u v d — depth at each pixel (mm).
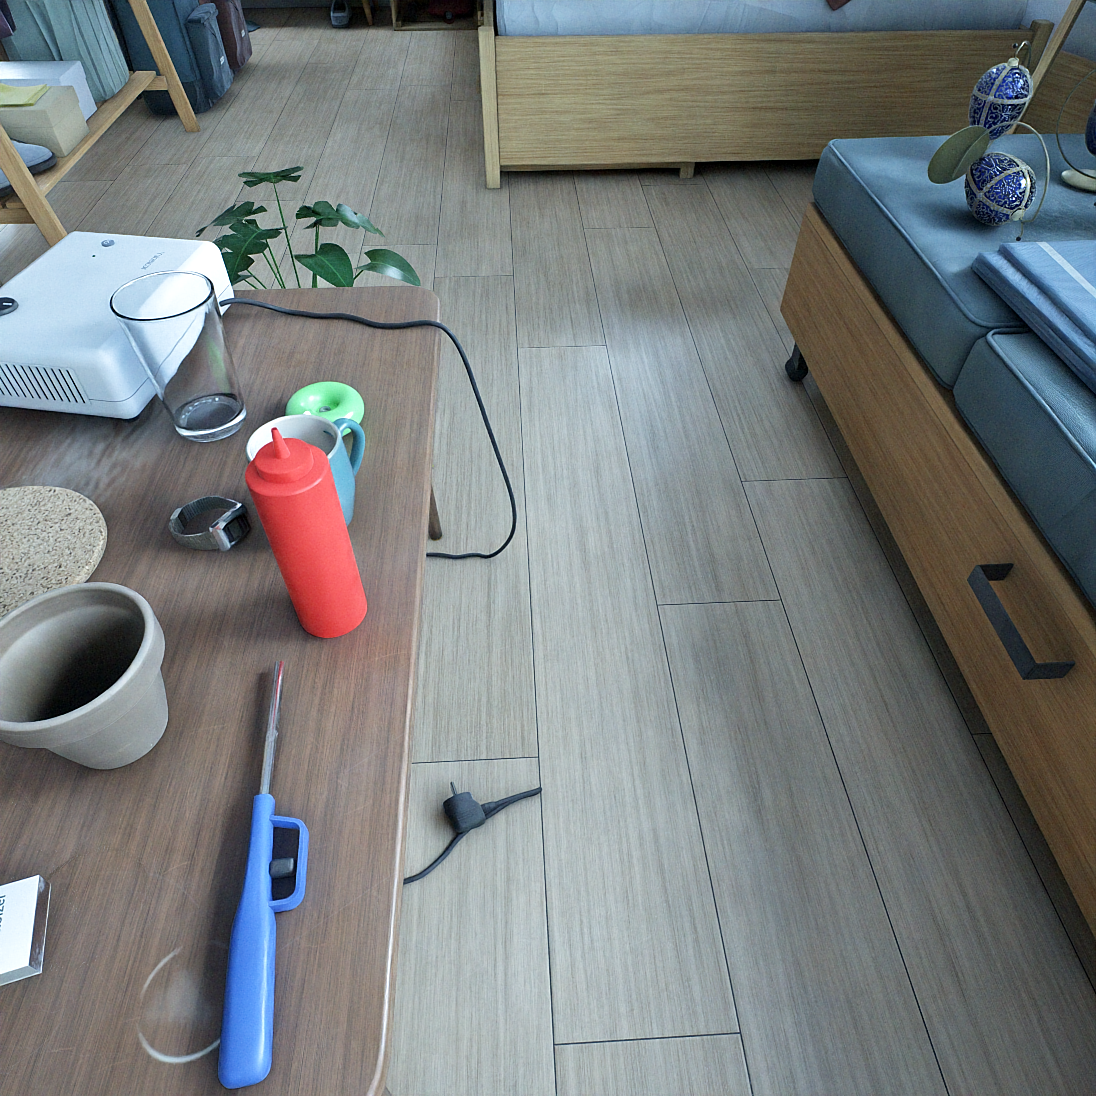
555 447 1424
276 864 477
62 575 643
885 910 870
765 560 1233
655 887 886
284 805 517
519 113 2078
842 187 1283
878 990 815
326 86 2833
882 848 917
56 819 511
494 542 1259
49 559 656
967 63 2048
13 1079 413
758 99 2085
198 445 775
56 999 439
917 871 899
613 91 2051
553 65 1999
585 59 1993
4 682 497
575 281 1847
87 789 525
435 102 2715
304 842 487
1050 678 809
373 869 489
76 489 730
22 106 1839
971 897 879
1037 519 838
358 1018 432
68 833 504
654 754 1001
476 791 966
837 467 1387
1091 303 887
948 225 1105
